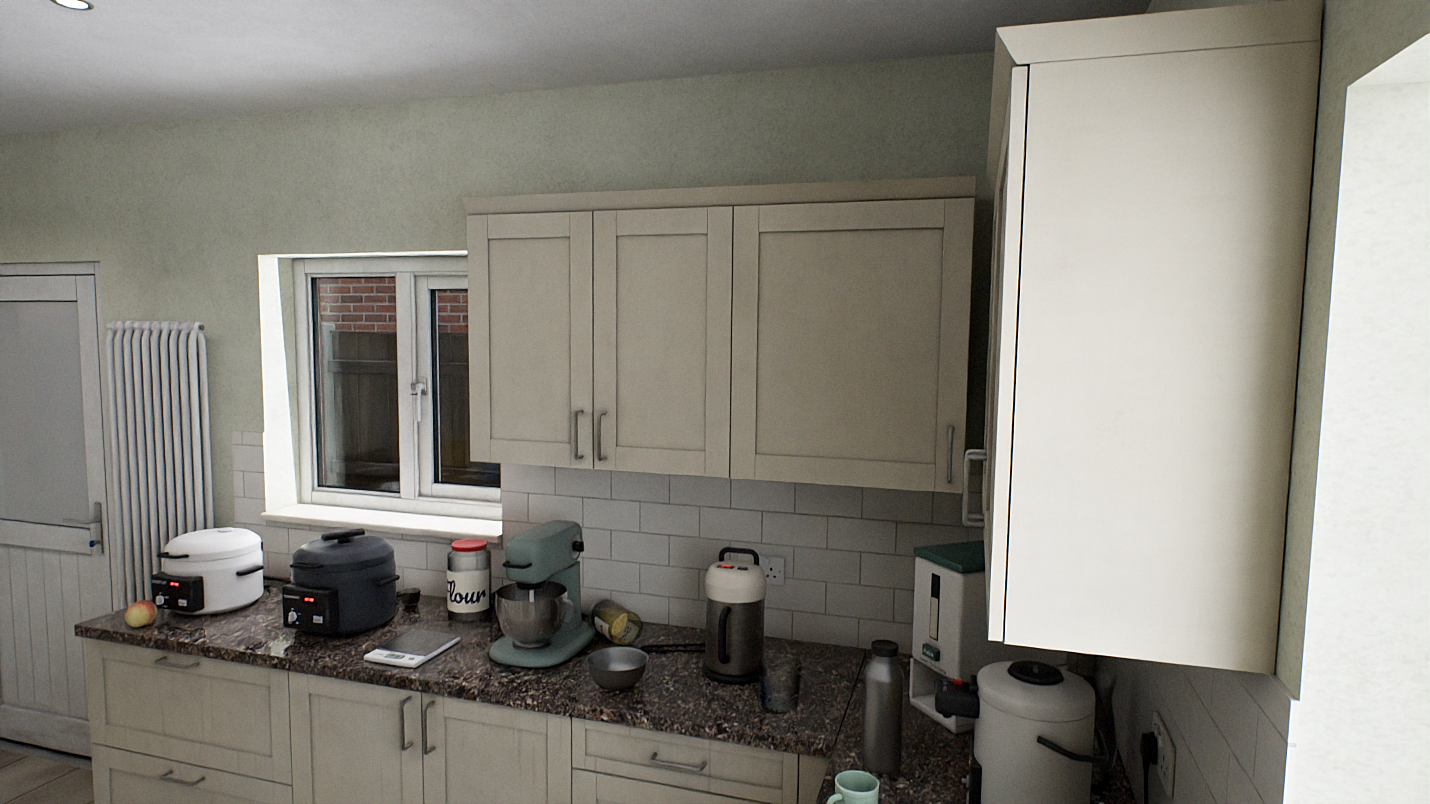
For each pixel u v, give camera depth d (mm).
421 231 2859
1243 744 1073
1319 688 914
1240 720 1088
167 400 3148
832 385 2165
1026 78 1021
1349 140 865
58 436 3501
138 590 3266
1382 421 877
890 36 2165
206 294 3163
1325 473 896
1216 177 968
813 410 2185
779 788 2013
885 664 1787
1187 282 986
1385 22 785
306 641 2516
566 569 2519
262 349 3109
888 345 2114
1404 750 895
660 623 2703
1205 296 982
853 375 2147
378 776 2373
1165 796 1464
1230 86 957
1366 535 889
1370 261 868
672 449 2311
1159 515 1016
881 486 2142
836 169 2426
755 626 2255
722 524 2612
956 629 1960
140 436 3199
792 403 2201
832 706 2119
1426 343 860
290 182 3005
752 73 2475
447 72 2512
